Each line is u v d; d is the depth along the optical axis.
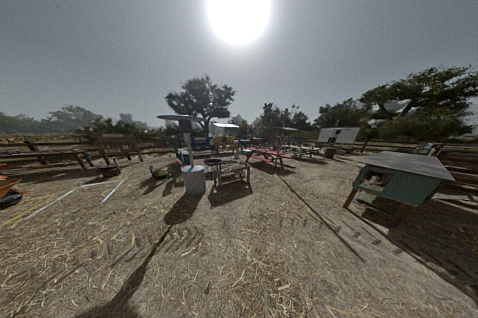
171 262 1.111
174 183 2.834
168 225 1.552
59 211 1.803
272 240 1.350
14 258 1.132
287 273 1.033
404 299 0.877
